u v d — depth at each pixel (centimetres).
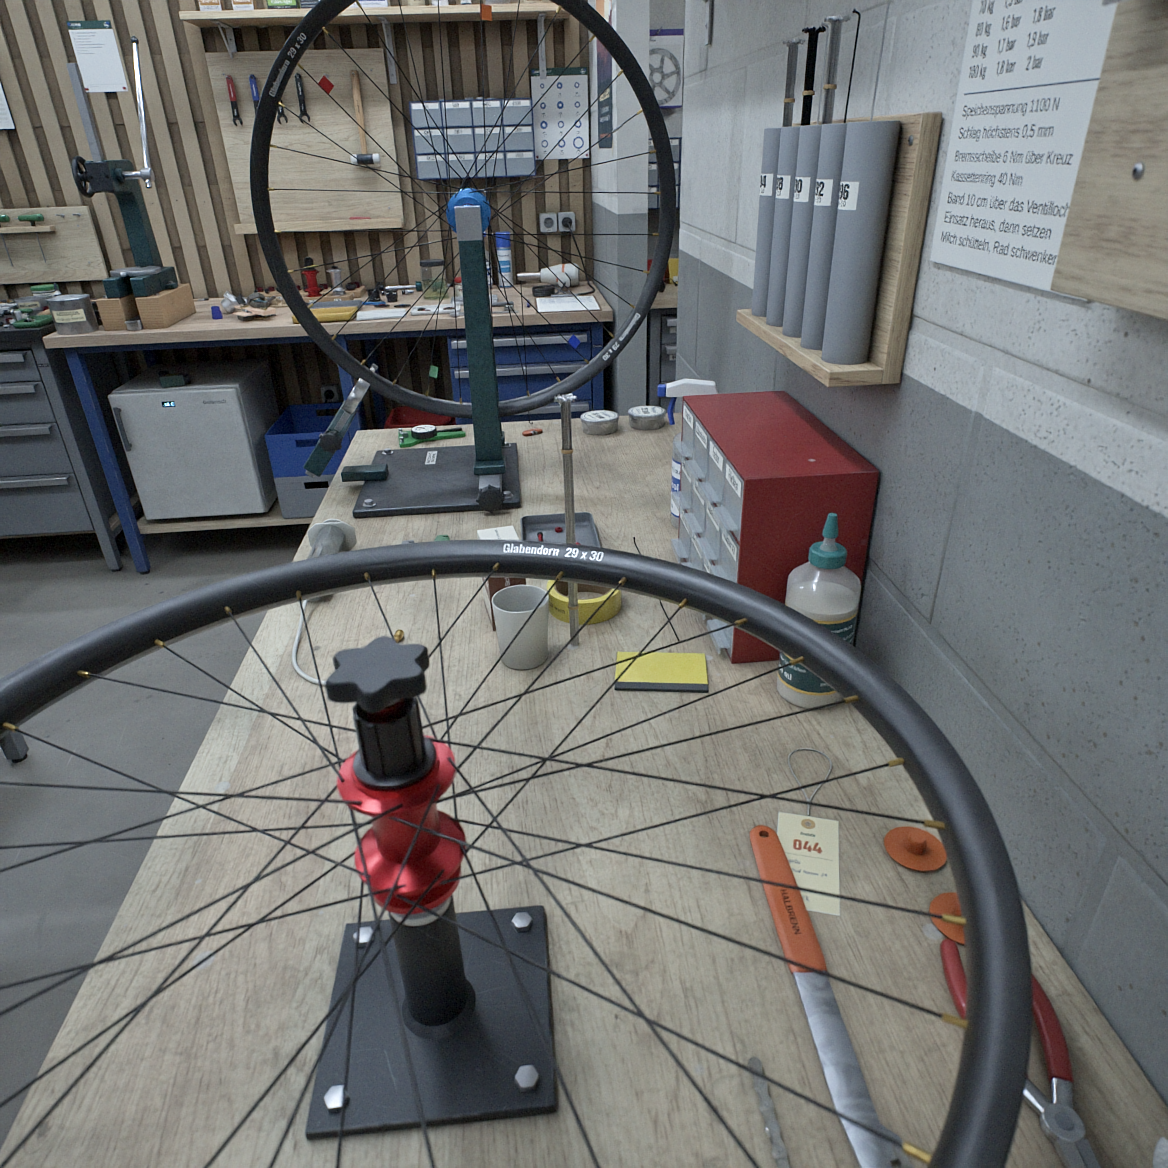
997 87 58.0
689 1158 46.9
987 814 41.8
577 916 61.8
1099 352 50.3
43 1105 50.6
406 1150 47.7
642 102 118.4
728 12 122.9
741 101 119.6
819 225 77.5
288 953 59.7
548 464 149.8
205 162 306.2
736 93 121.8
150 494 302.3
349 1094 49.8
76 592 300.3
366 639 97.9
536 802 72.7
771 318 93.6
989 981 34.1
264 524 310.4
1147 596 47.8
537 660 91.0
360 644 96.9
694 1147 47.4
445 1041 52.6
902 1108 48.9
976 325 63.3
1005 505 61.2
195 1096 50.8
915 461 74.6
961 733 69.9
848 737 79.2
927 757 46.6
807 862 65.6
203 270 323.8
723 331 138.6
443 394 355.4
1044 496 56.6
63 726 229.1
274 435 295.5
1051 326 54.6
